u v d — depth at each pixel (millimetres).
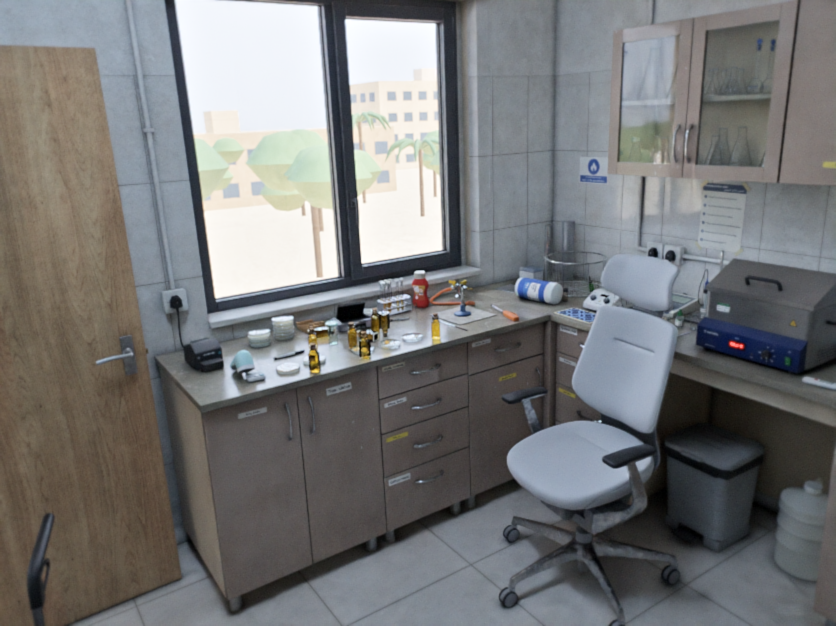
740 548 2865
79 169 2279
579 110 3614
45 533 1607
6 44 2311
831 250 2691
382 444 2792
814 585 2636
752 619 2474
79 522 2521
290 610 2604
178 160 2696
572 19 3541
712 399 3224
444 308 3315
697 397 3161
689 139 2754
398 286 3389
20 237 2222
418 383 2832
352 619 2543
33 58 2143
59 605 2543
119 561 2639
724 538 2835
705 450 2796
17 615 2465
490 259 3685
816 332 2316
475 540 2980
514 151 3661
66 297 2336
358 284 3423
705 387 3182
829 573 2304
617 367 2670
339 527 2757
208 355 2616
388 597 2650
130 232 2652
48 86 2181
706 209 3102
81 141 2265
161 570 2747
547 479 2465
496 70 3480
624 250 3538
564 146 3749
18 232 2216
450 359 2903
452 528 3072
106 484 2548
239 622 2554
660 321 2485
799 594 2591
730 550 2854
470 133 3546
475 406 3045
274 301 3180
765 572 2716
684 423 3146
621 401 2623
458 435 3024
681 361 2667
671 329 2411
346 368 2579
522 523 2909
